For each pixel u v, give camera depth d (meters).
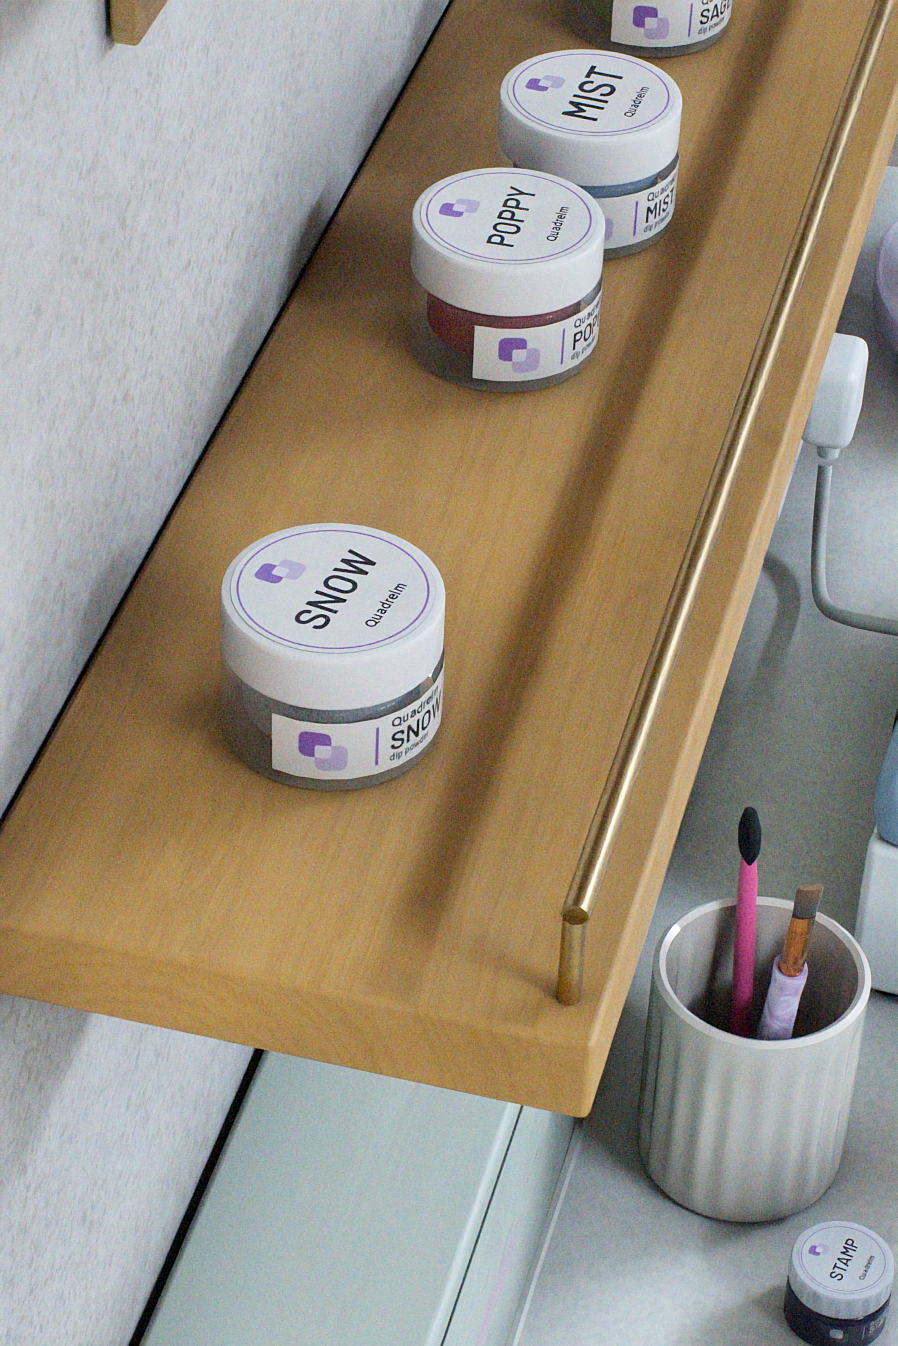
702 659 0.762
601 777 0.730
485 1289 1.003
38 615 0.715
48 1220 0.815
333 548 0.729
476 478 0.812
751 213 0.909
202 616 0.768
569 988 0.673
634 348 0.857
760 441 0.828
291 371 0.844
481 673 0.756
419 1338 0.922
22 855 0.705
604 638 0.767
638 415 0.835
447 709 0.746
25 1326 0.813
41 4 0.643
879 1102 1.167
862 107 0.954
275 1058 1.001
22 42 0.637
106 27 0.685
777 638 1.362
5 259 0.651
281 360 0.848
